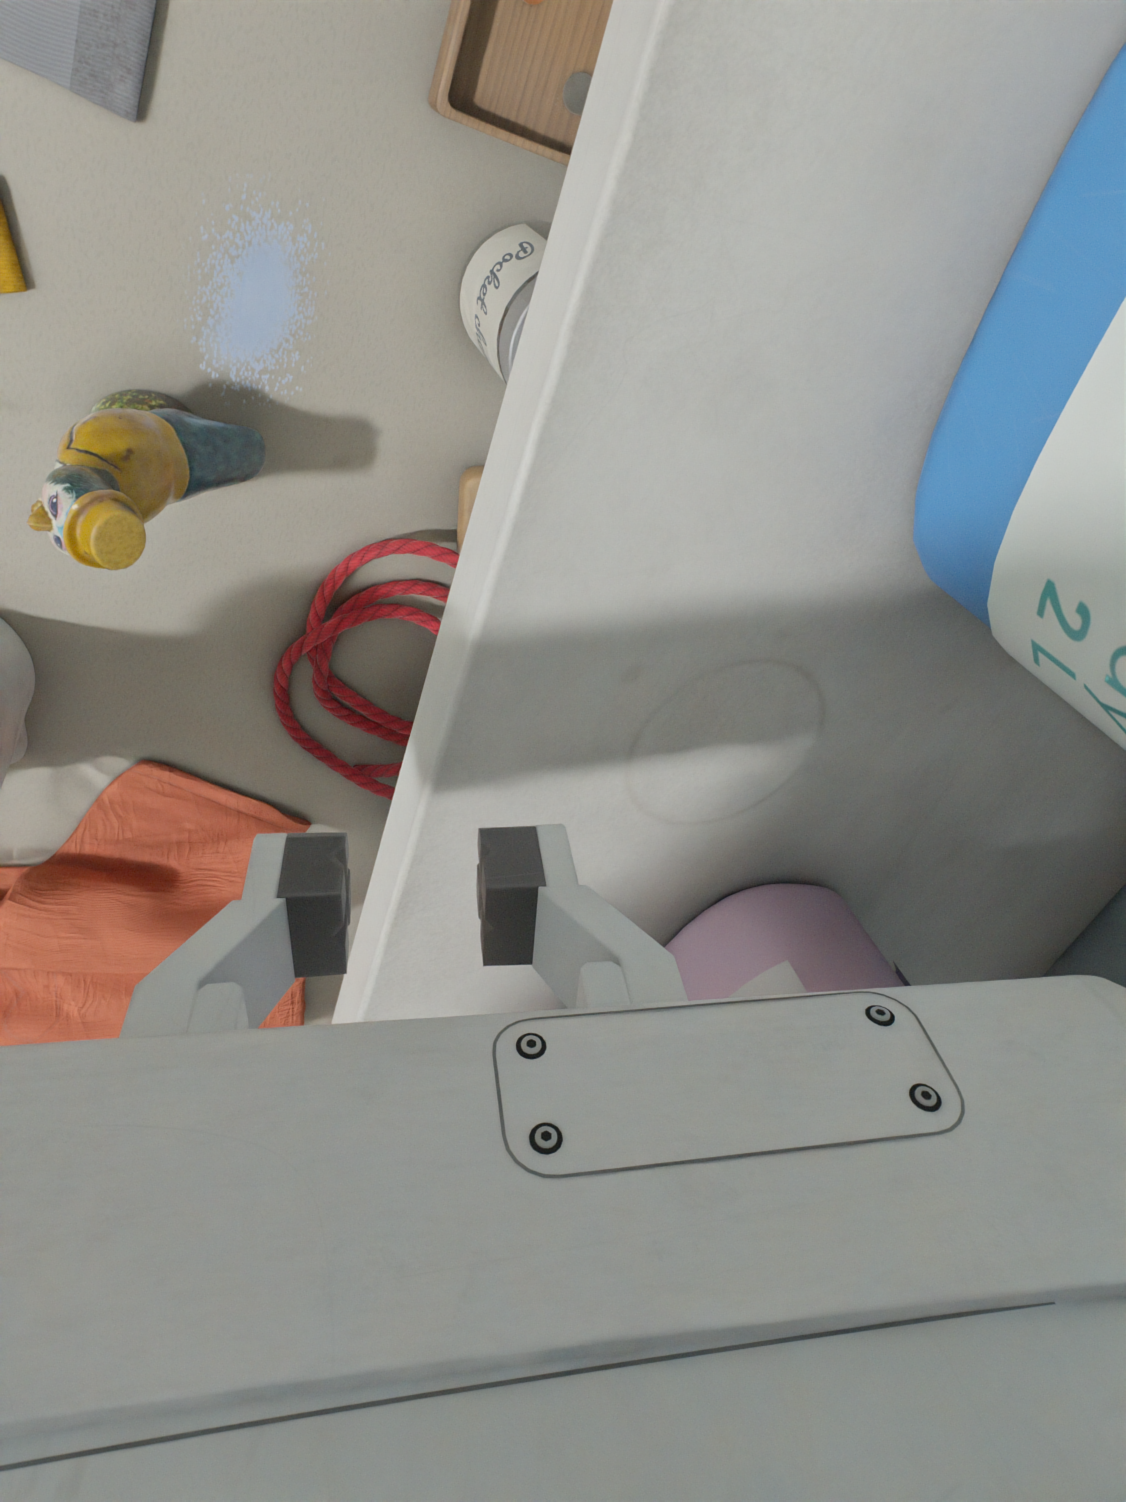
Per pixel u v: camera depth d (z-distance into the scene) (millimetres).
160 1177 94
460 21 488
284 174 526
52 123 482
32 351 541
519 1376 84
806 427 175
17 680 636
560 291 152
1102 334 147
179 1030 117
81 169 497
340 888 143
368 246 562
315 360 593
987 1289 91
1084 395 149
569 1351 84
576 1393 83
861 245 157
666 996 127
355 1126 100
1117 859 323
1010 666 239
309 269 560
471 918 234
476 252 571
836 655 216
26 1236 88
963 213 159
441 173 550
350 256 562
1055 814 292
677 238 146
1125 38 149
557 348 153
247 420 602
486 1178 96
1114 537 145
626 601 188
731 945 249
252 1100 101
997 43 143
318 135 520
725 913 255
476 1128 101
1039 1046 115
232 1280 86
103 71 472
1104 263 146
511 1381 83
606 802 223
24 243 509
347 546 679
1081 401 149
